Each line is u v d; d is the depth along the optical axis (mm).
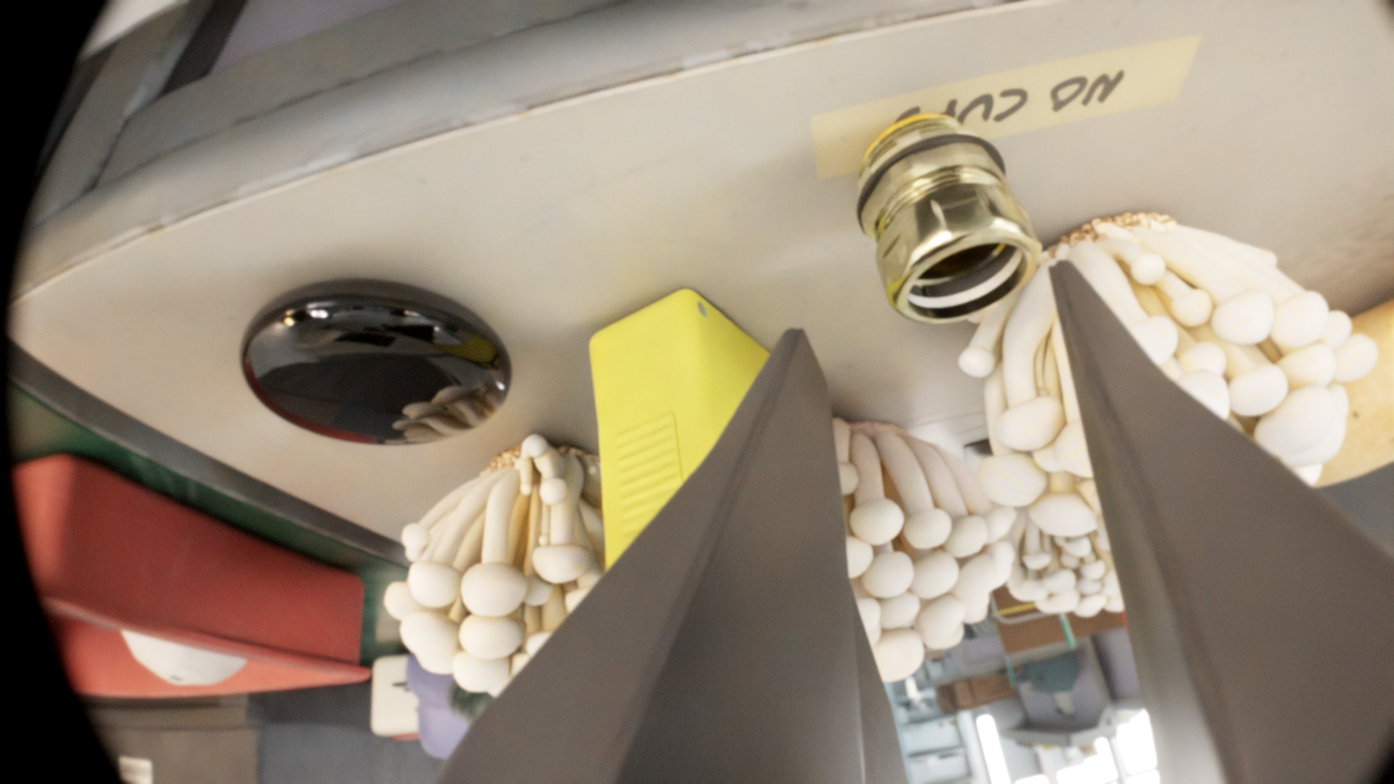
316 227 131
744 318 188
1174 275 145
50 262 124
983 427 297
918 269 119
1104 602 362
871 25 115
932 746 7609
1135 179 161
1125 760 7222
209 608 229
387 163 121
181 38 172
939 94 128
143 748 462
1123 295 139
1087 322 68
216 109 139
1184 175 162
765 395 84
